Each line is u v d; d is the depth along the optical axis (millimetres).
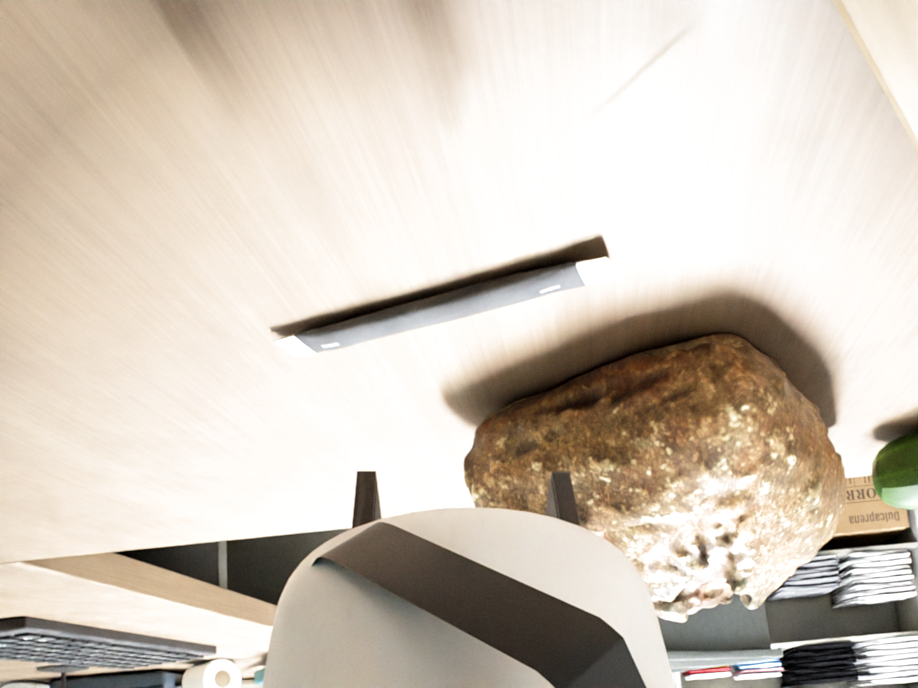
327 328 230
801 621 3077
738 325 257
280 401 285
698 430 247
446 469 376
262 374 263
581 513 276
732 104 162
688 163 178
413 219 190
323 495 400
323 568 127
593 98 157
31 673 1088
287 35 137
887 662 2725
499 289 214
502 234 199
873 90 161
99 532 432
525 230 198
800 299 244
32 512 388
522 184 181
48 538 435
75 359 243
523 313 238
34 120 151
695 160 178
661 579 287
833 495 295
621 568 136
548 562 125
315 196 179
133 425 295
